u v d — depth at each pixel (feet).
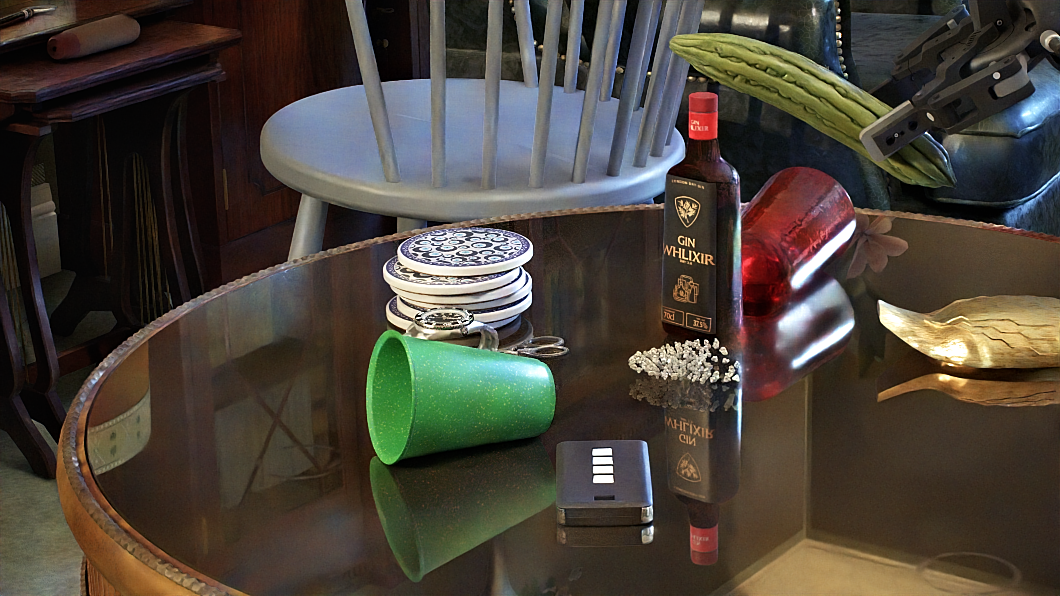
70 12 11.090
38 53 10.840
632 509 4.702
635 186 9.423
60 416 10.915
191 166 12.951
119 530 4.741
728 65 4.903
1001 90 4.725
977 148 10.842
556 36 8.919
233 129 12.931
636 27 9.140
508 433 5.063
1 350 10.734
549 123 9.113
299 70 13.287
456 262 5.774
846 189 11.071
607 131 10.014
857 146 4.932
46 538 10.193
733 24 10.858
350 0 8.984
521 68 11.686
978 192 10.903
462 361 5.000
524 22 10.567
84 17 10.976
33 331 10.838
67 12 11.092
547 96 9.038
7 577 9.835
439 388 4.939
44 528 10.292
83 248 12.346
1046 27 4.780
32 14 11.018
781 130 11.136
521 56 10.614
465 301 5.725
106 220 13.460
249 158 13.059
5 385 10.785
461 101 10.372
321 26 13.375
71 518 4.946
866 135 4.858
